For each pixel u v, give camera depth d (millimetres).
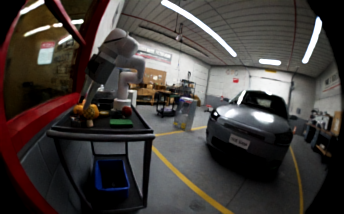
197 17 2748
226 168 1321
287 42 1605
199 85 8436
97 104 614
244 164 1085
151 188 922
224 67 7616
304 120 2437
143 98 5354
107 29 1427
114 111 698
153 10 2643
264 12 1214
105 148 1452
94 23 782
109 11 1032
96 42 1013
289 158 1159
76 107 449
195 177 1159
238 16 1959
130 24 3637
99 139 270
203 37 4163
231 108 1701
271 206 387
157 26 3810
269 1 756
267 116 1209
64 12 230
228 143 1281
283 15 804
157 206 696
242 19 2015
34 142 158
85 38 787
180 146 1968
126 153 1178
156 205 707
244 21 2055
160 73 6173
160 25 3425
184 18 2971
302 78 2487
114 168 839
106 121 498
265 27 1756
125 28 3988
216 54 5879
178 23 3388
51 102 397
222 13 2132
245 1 1241
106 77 319
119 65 525
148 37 5043
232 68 7026
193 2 2016
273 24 1394
